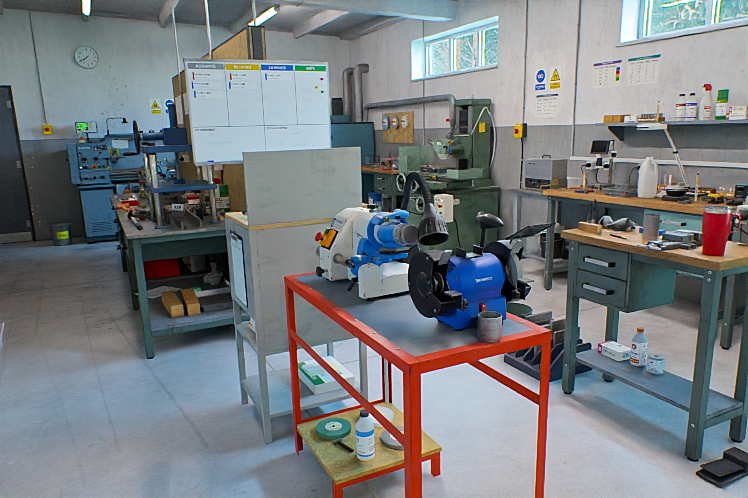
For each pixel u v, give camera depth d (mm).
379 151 8737
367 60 8717
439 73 7424
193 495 2202
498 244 1698
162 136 3664
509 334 1591
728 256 2165
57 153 7679
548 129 5489
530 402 2862
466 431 2607
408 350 1497
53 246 7355
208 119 3393
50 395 3094
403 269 2019
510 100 5924
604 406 2800
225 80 3393
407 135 7875
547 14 5317
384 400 2638
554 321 3215
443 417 2739
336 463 2158
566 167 4887
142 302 3467
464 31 6794
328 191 2446
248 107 3484
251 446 2534
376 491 2194
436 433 2597
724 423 2612
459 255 1652
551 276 4757
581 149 5153
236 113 3458
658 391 2512
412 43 7525
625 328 3849
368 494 2178
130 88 7922
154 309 3905
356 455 2207
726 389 2940
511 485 2207
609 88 4798
